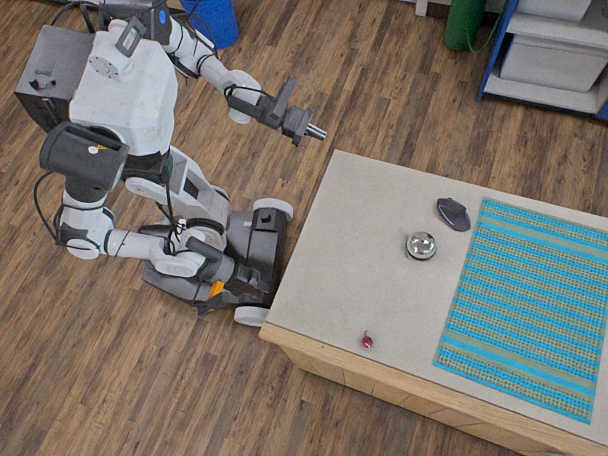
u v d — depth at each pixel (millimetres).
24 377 2212
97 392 2146
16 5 3302
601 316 1190
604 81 2349
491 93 2536
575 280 1233
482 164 2410
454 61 2699
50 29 1103
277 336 1258
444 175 2408
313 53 2839
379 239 1341
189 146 2656
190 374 2134
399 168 1429
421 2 2781
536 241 1287
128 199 2554
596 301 1206
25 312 2346
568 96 2394
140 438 2045
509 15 2043
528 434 1103
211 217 1665
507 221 1319
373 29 2865
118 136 1068
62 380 2186
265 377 2092
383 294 1275
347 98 2674
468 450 1893
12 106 2920
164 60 1142
